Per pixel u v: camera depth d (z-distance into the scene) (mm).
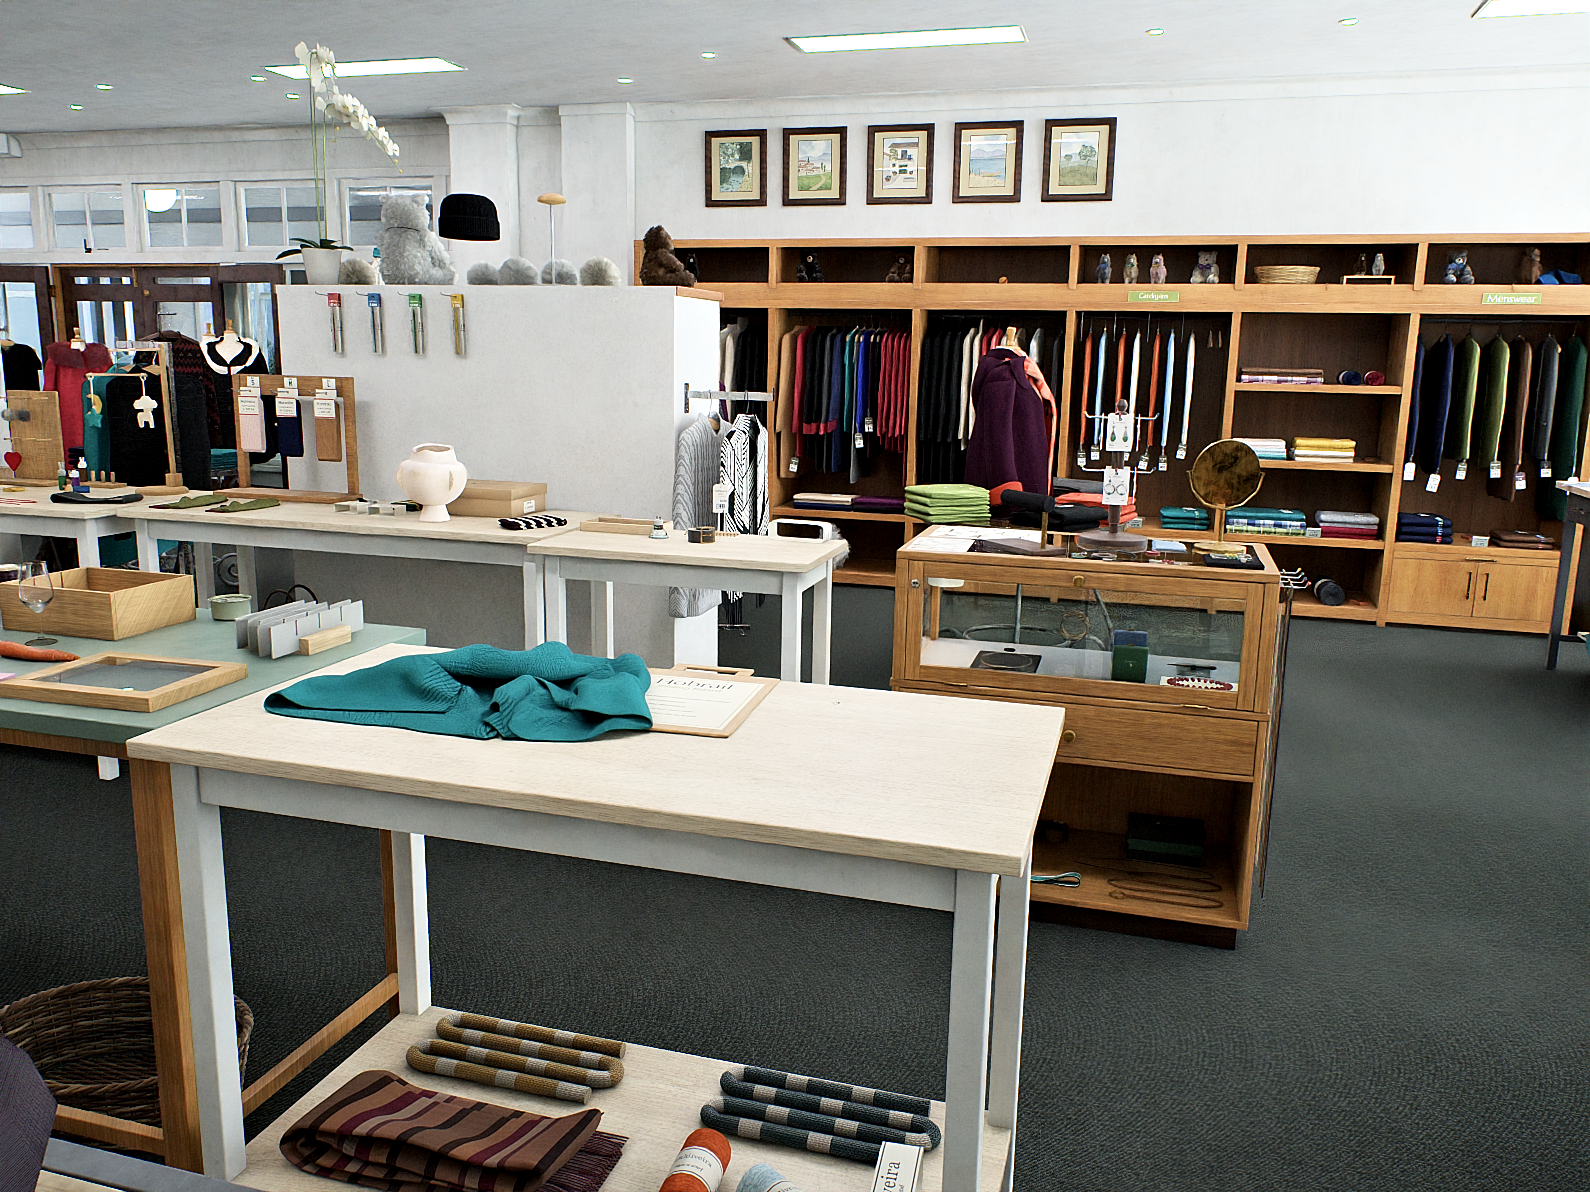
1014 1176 2167
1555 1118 2364
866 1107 1955
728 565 3181
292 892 3233
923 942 3024
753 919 3129
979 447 5361
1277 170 7229
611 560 3319
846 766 1594
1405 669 5815
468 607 4294
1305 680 5580
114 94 8213
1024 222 7685
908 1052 2546
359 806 1605
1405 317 6587
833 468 7532
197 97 8261
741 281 8036
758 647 6008
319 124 9106
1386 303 6470
